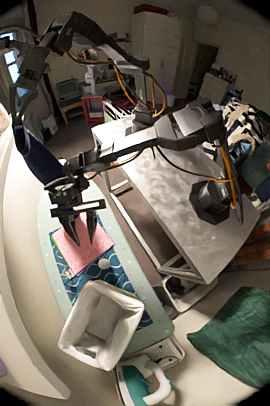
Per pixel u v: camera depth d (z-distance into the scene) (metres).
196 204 0.479
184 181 0.541
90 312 0.273
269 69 0.710
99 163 0.285
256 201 1.003
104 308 0.330
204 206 0.460
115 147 0.260
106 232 0.465
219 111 0.150
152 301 0.353
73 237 0.301
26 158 0.178
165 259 1.193
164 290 0.857
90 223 0.297
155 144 0.236
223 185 0.387
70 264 0.398
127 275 0.395
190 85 3.143
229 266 1.008
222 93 1.909
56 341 0.218
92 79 1.546
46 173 0.264
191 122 0.188
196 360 0.262
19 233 0.370
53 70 1.514
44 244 0.432
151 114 0.554
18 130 0.167
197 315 0.647
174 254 1.215
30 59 0.064
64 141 2.059
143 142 0.232
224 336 0.281
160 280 1.097
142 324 0.313
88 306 0.273
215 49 2.018
